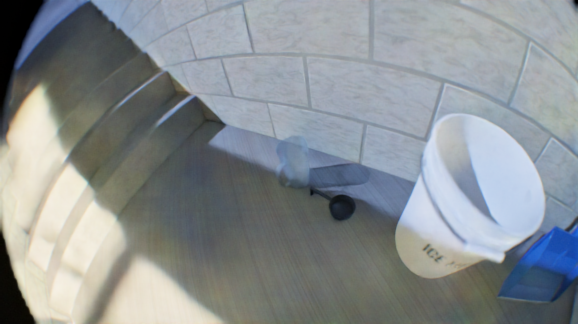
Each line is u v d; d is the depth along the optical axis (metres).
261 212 0.668
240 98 0.827
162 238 0.613
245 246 0.588
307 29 0.464
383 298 0.442
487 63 0.279
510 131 0.335
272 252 0.570
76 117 0.568
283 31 0.498
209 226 0.643
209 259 0.560
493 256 0.201
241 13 0.494
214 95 0.905
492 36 0.226
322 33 0.456
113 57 0.800
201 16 0.555
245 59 0.645
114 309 0.372
